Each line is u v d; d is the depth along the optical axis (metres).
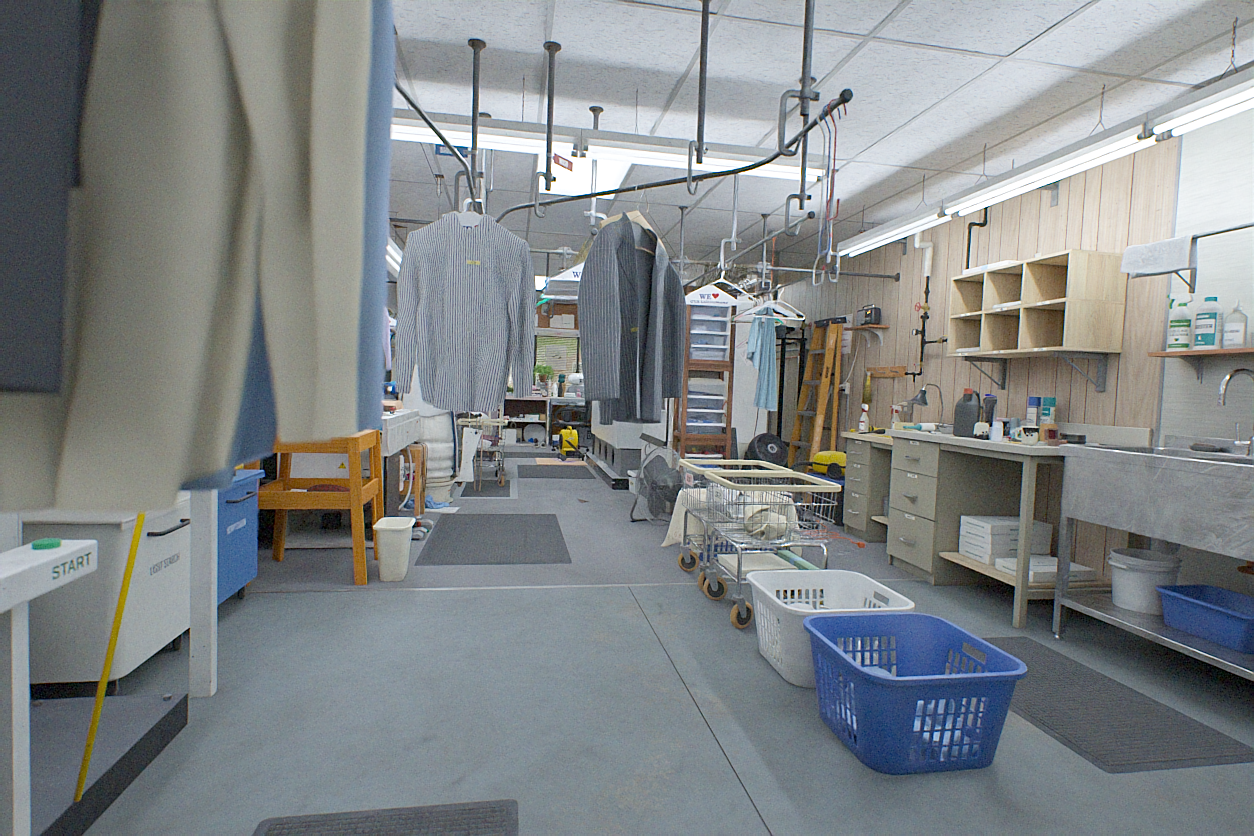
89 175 0.514
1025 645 2.870
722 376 5.563
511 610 3.088
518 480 7.212
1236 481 2.240
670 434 5.556
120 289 0.509
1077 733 2.121
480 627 2.861
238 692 2.199
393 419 4.157
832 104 1.668
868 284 5.687
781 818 1.652
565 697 2.249
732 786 1.778
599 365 2.230
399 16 2.463
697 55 2.666
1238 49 2.479
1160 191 3.131
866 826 1.634
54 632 1.992
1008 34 2.436
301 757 1.839
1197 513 2.364
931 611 3.299
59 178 0.421
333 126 0.529
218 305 0.564
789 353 7.268
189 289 0.521
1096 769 1.927
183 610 2.421
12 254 0.417
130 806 1.607
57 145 0.420
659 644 2.745
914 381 4.675
